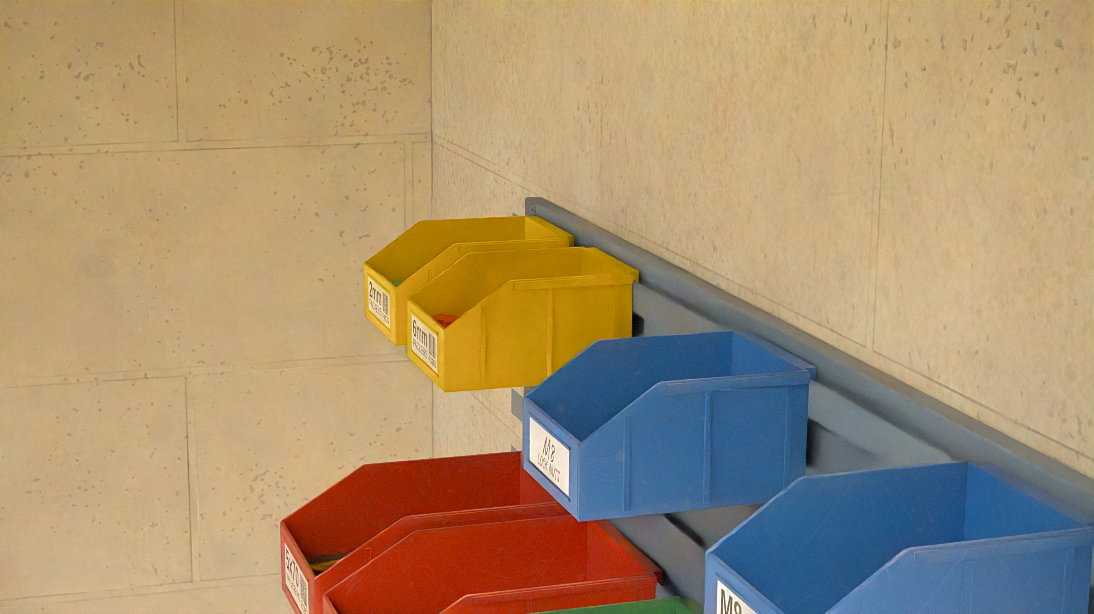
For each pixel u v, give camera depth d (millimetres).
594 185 1492
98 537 1931
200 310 1915
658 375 1166
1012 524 879
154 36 1846
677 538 1292
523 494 1615
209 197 1895
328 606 1389
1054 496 870
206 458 1949
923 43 992
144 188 1873
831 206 1105
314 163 1920
